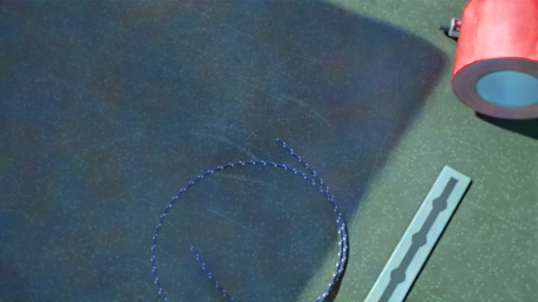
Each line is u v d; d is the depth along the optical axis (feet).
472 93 2.716
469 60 2.550
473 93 2.714
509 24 2.509
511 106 2.734
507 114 2.789
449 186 2.694
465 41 2.632
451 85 2.702
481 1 2.646
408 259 2.577
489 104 2.757
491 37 2.520
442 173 2.719
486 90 2.750
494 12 2.567
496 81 2.785
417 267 2.565
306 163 2.753
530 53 2.439
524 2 2.534
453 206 2.661
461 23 2.786
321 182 2.713
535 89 2.700
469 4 2.723
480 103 2.766
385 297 2.521
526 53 2.440
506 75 2.800
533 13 2.509
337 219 2.642
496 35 2.512
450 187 2.692
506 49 2.464
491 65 2.519
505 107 2.746
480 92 2.722
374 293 2.529
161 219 2.667
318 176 2.725
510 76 2.796
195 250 2.618
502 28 2.513
